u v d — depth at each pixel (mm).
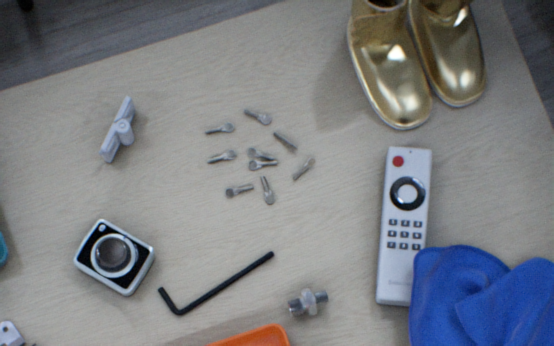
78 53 1832
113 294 969
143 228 983
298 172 987
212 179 992
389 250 950
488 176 987
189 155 998
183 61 1018
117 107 1009
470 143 994
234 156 994
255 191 988
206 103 1009
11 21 1846
